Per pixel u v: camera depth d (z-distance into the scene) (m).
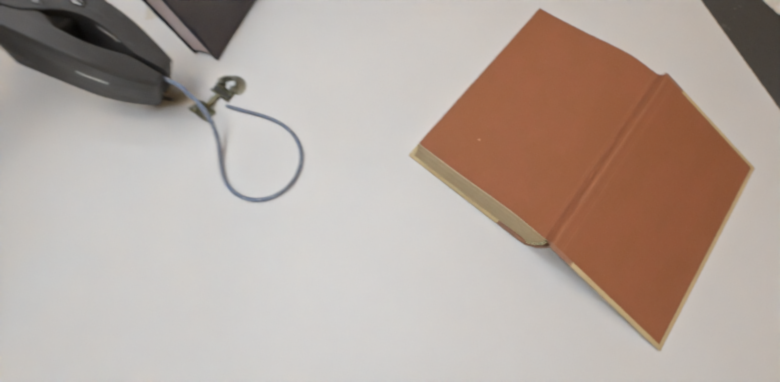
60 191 0.299
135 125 0.321
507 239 0.275
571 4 0.361
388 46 0.347
